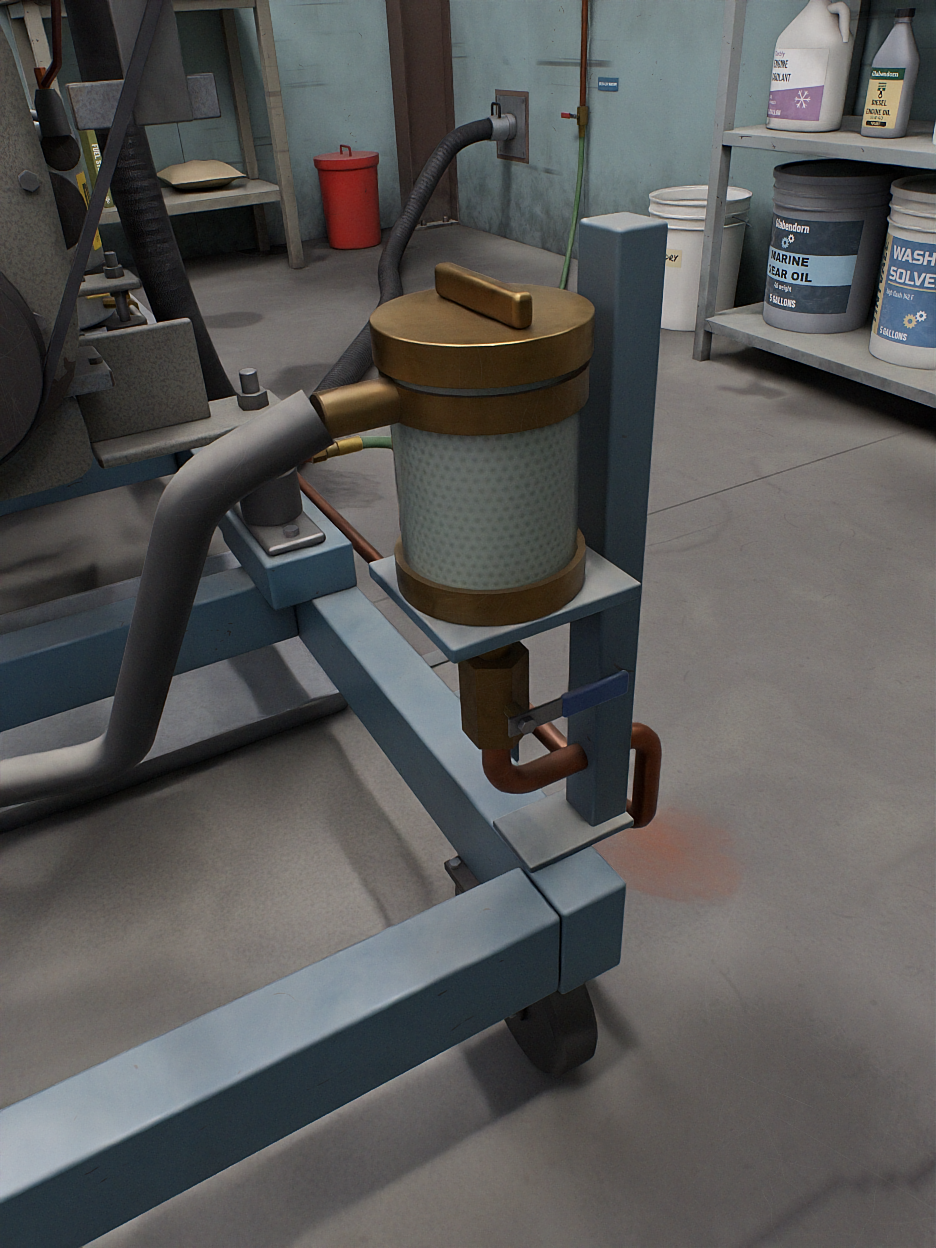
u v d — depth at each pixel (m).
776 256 2.372
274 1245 0.780
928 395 2.016
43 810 1.205
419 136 4.237
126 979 1.005
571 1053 0.815
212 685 1.440
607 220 0.514
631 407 0.556
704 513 1.848
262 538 1.051
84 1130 0.567
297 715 1.333
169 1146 0.587
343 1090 0.651
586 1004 0.814
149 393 0.960
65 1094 0.587
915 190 1.984
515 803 0.782
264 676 1.453
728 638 1.485
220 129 3.923
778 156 2.716
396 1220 0.791
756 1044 0.909
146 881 1.119
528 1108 0.867
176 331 0.944
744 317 2.544
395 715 0.908
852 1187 0.796
